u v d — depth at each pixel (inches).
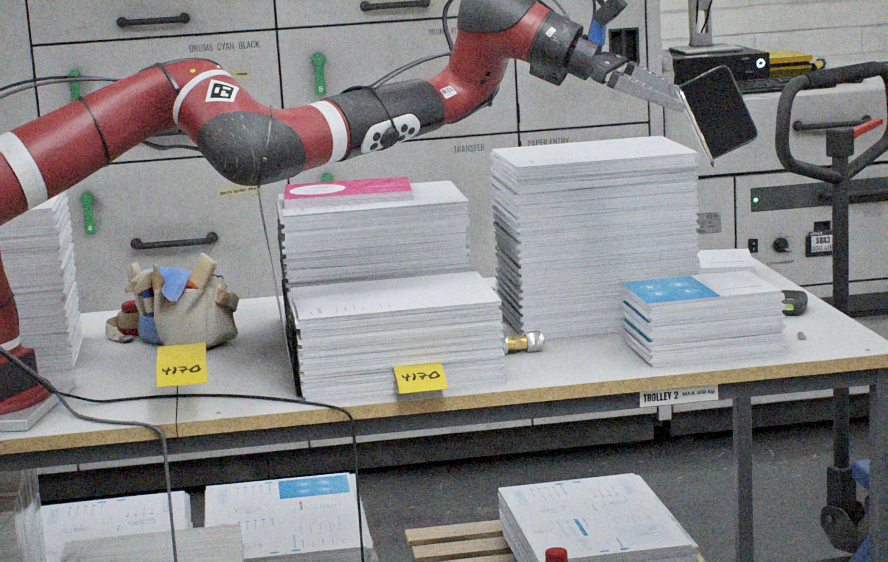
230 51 170.61
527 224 104.08
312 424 94.51
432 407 94.75
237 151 87.70
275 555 129.40
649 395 97.08
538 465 185.65
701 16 259.60
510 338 102.60
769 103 180.74
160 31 169.17
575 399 96.49
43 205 103.95
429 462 188.74
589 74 92.59
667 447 189.12
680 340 97.97
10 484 105.40
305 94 172.65
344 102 91.85
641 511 142.16
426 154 175.84
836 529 134.37
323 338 94.58
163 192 172.67
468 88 96.97
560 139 177.60
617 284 105.82
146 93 90.06
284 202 105.69
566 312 105.68
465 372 96.29
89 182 171.35
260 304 119.53
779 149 123.60
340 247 104.30
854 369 98.04
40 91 168.71
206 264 106.74
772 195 182.99
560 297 105.40
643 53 176.93
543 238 104.44
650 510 142.27
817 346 100.47
